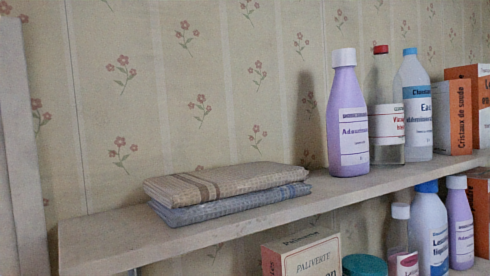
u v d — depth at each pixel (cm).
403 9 90.0
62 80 46.9
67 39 47.1
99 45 49.3
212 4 59.2
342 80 61.7
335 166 62.3
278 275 54.7
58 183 46.9
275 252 54.8
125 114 51.6
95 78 49.2
